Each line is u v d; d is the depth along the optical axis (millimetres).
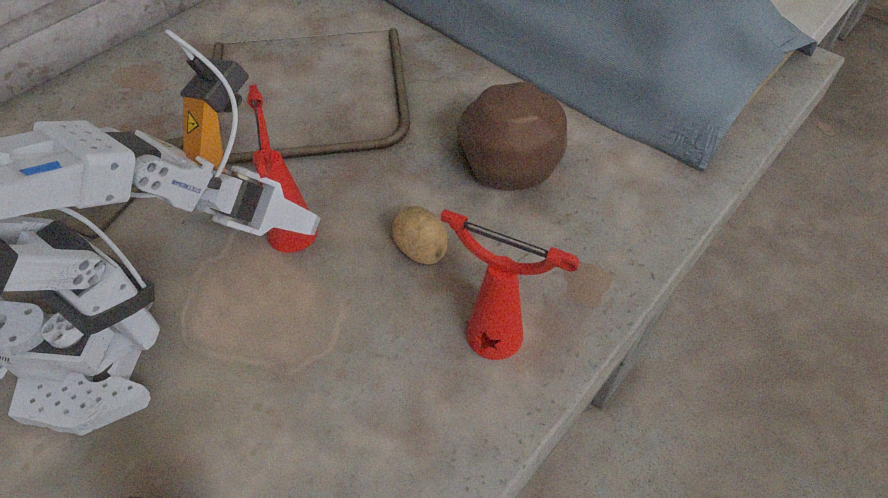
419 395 465
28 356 417
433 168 606
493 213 571
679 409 1265
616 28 635
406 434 447
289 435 447
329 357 484
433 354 485
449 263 538
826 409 1265
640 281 526
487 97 538
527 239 553
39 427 450
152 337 459
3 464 434
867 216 1571
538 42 668
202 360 482
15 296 518
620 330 498
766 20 606
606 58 630
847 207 1589
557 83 667
